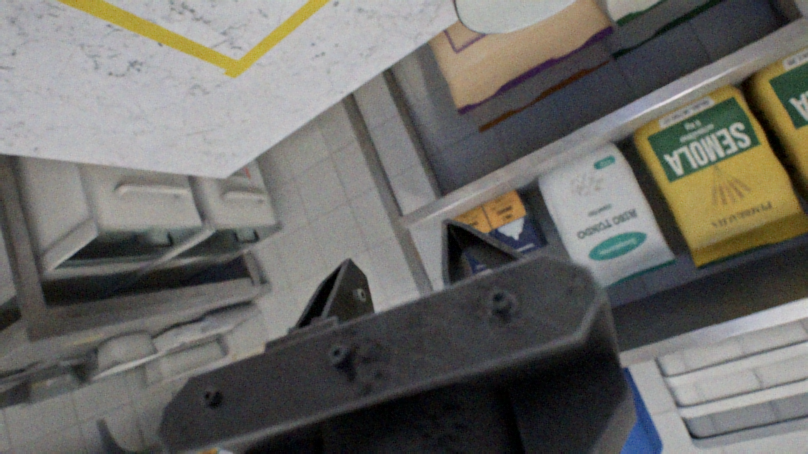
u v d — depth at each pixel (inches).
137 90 20.10
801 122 30.82
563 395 3.85
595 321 3.42
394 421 3.77
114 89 19.44
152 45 17.88
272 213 63.11
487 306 3.36
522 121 53.00
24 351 41.01
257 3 17.96
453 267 5.30
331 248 65.32
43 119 19.45
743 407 29.65
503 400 4.15
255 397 3.87
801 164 31.23
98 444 61.41
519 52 39.11
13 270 41.46
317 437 4.78
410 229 40.98
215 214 53.25
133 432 66.05
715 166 33.14
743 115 32.19
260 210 61.03
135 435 66.11
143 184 45.89
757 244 33.67
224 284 62.86
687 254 45.65
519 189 43.94
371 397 3.32
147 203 45.34
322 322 4.26
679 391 31.38
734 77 31.45
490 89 40.33
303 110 28.07
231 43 19.62
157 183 47.54
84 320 43.38
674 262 36.59
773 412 28.91
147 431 67.86
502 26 21.40
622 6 35.72
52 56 16.42
